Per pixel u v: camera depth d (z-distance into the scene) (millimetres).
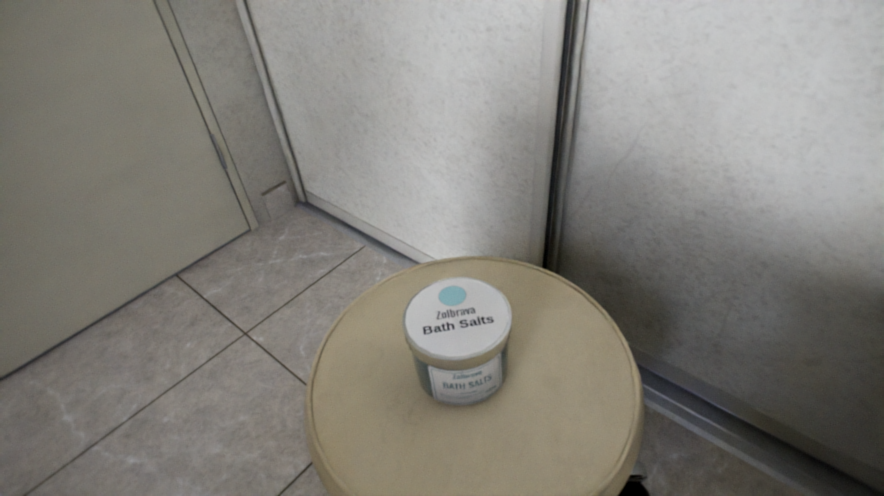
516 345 493
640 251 714
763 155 537
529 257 803
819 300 585
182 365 904
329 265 1085
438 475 405
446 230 934
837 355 609
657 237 682
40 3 735
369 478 410
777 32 469
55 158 825
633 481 636
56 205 852
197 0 898
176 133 961
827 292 574
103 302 980
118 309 1016
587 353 487
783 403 700
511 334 503
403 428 436
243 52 1001
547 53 580
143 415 831
